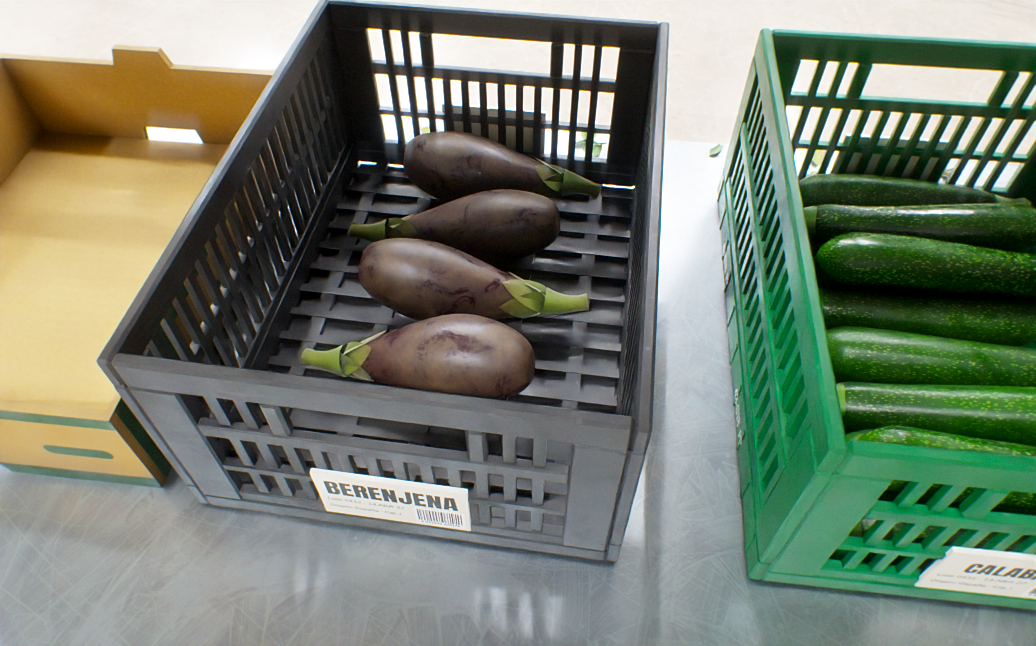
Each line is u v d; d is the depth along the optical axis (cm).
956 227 61.0
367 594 51.0
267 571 52.0
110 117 79.8
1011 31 132.6
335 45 68.6
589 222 72.3
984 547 45.0
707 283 68.7
